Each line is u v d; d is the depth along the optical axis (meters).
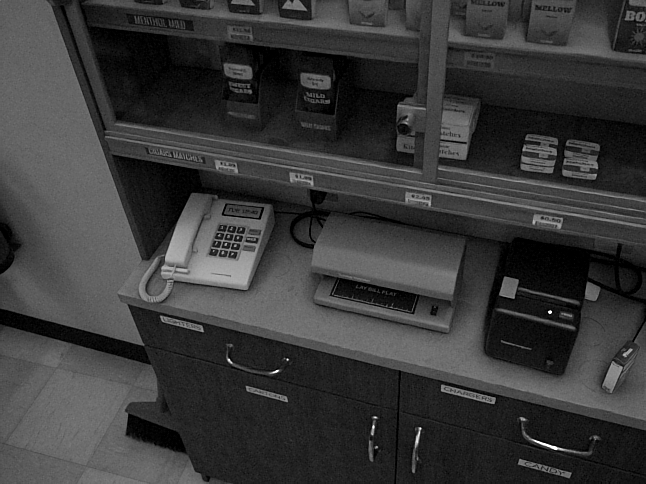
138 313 1.417
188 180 1.531
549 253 1.184
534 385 1.151
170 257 1.348
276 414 1.525
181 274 1.359
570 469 1.285
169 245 1.364
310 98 1.105
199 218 1.396
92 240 1.933
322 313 1.295
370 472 1.569
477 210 1.034
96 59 1.100
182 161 1.177
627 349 1.089
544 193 1.001
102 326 2.271
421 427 1.358
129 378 2.296
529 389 1.146
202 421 1.680
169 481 2.015
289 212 1.501
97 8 1.066
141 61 1.265
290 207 1.528
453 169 1.032
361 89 1.261
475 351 1.209
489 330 1.153
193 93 1.285
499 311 1.105
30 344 2.430
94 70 1.106
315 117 1.117
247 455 1.732
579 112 1.153
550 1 0.853
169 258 1.347
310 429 1.521
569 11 0.853
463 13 0.962
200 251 1.388
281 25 0.977
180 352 1.473
